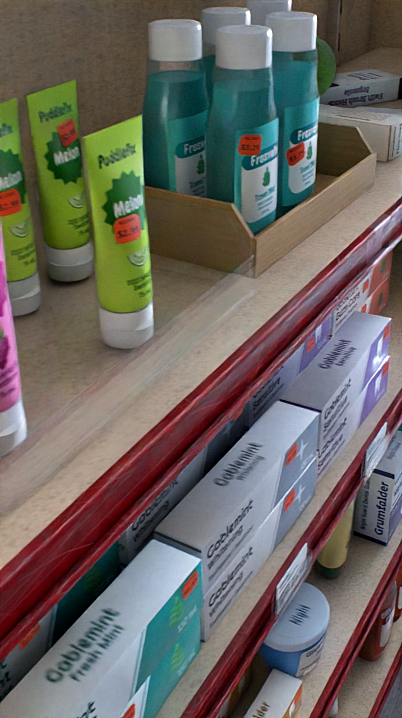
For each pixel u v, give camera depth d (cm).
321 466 73.3
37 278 50.0
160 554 53.8
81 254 53.2
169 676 53.8
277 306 51.3
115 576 57.8
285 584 63.4
